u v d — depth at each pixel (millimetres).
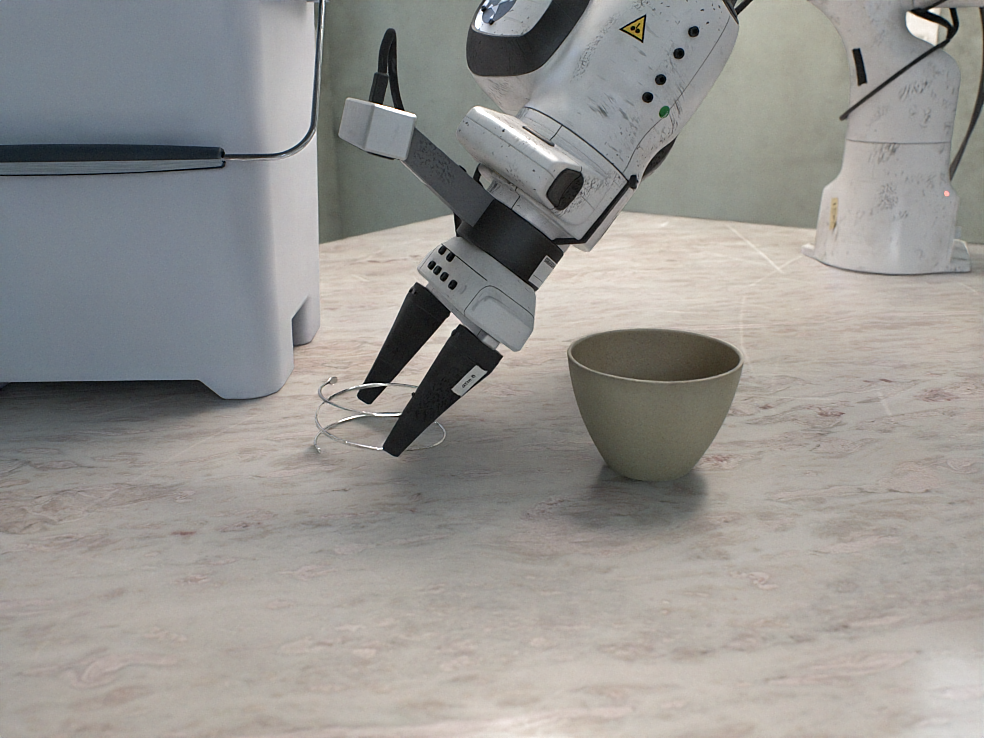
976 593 405
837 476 519
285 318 670
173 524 474
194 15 543
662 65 514
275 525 472
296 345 769
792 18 1559
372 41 2090
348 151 2226
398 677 354
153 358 634
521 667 359
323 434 587
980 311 849
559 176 483
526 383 675
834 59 1539
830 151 1584
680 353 556
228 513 485
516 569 428
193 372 639
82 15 542
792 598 403
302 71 700
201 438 583
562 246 551
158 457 556
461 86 1985
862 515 475
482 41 579
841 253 1026
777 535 456
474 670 358
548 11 546
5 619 395
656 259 1086
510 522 472
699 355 548
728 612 393
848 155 1016
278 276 642
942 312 847
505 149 479
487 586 415
